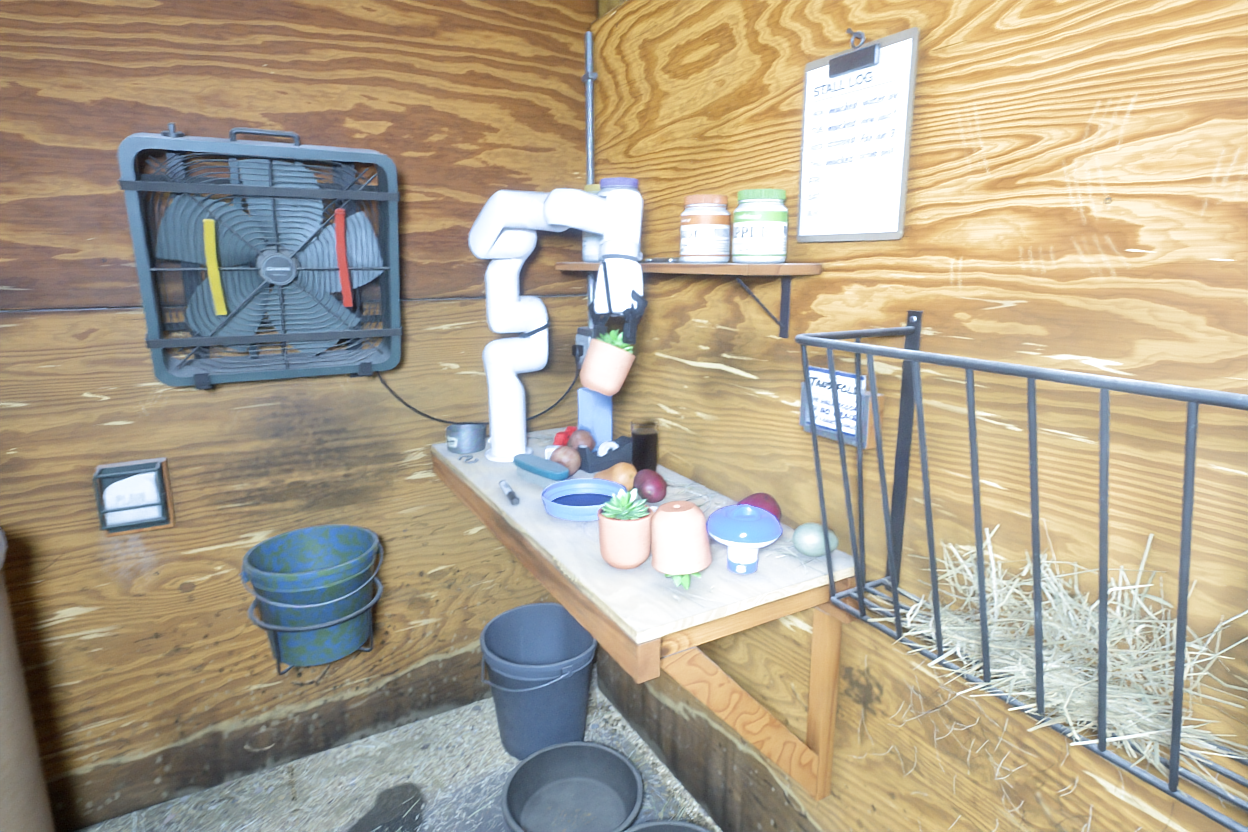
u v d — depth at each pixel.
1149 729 0.763
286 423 1.754
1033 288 0.899
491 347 1.744
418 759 1.932
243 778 1.852
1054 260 0.873
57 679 1.607
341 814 1.739
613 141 1.800
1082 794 0.911
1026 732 0.971
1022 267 0.908
